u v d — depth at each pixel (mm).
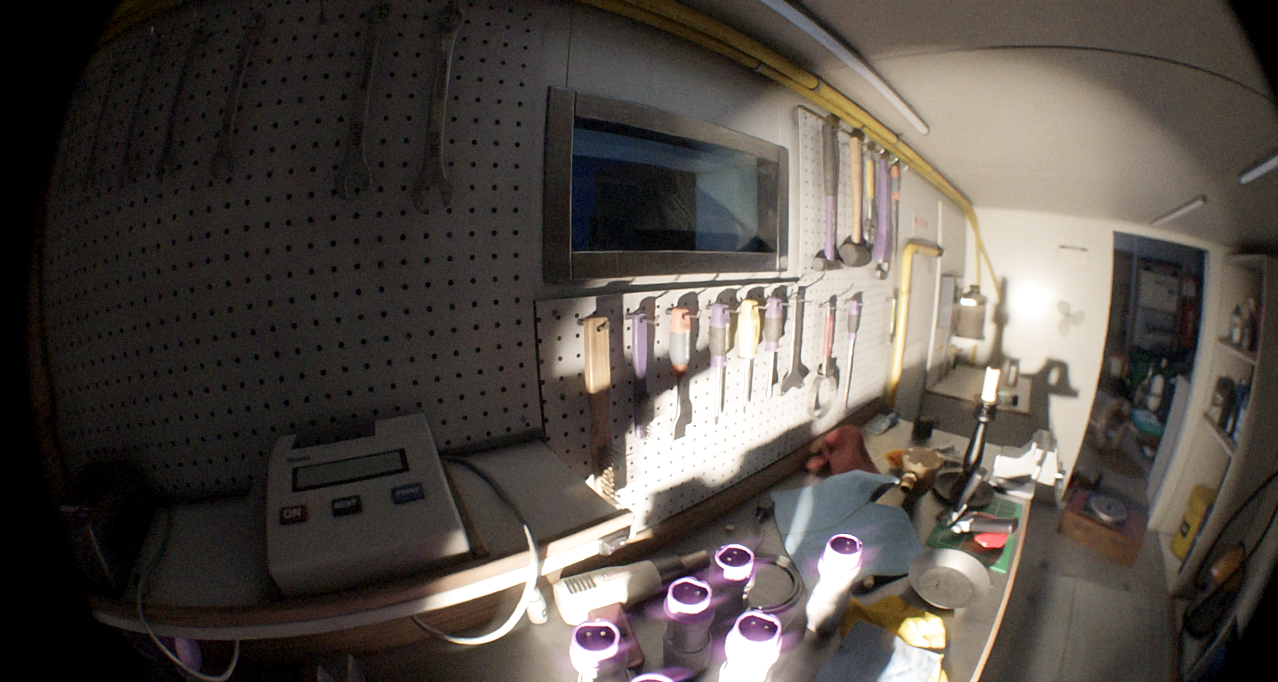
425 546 230
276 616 132
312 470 233
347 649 307
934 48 487
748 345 659
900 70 606
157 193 136
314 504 210
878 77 636
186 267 183
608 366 480
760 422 783
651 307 567
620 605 475
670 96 549
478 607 445
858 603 464
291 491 207
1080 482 1696
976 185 1451
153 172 124
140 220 123
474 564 244
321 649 279
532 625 464
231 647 169
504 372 443
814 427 941
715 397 683
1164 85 196
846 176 881
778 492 834
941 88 635
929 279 1524
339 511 214
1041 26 295
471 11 329
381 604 191
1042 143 736
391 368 357
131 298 126
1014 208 1775
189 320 192
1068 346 1604
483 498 352
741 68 633
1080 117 497
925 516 685
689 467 670
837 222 873
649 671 401
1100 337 1424
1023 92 518
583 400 518
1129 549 900
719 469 724
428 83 326
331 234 296
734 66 622
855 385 1067
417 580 214
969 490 603
